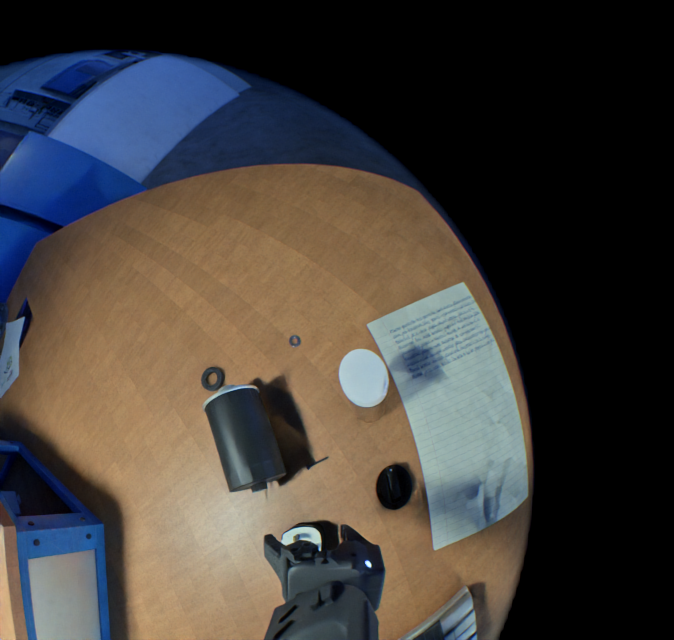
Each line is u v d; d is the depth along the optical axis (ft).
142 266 1.770
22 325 3.397
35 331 3.060
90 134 3.958
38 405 2.860
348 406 0.889
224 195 1.194
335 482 0.939
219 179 1.190
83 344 2.285
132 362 1.841
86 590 1.896
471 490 0.441
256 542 1.201
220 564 1.336
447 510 0.536
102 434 2.059
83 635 1.830
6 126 13.101
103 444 2.047
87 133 3.907
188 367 1.507
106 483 2.013
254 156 3.080
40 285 3.101
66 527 1.839
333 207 0.713
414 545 0.645
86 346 2.250
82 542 1.899
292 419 1.086
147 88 2.391
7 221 4.554
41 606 1.670
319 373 0.977
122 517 1.884
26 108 11.291
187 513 1.504
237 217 1.165
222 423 1.085
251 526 1.226
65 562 1.822
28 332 3.221
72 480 2.337
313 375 0.999
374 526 0.795
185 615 1.470
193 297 1.460
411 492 0.678
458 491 0.497
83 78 7.511
